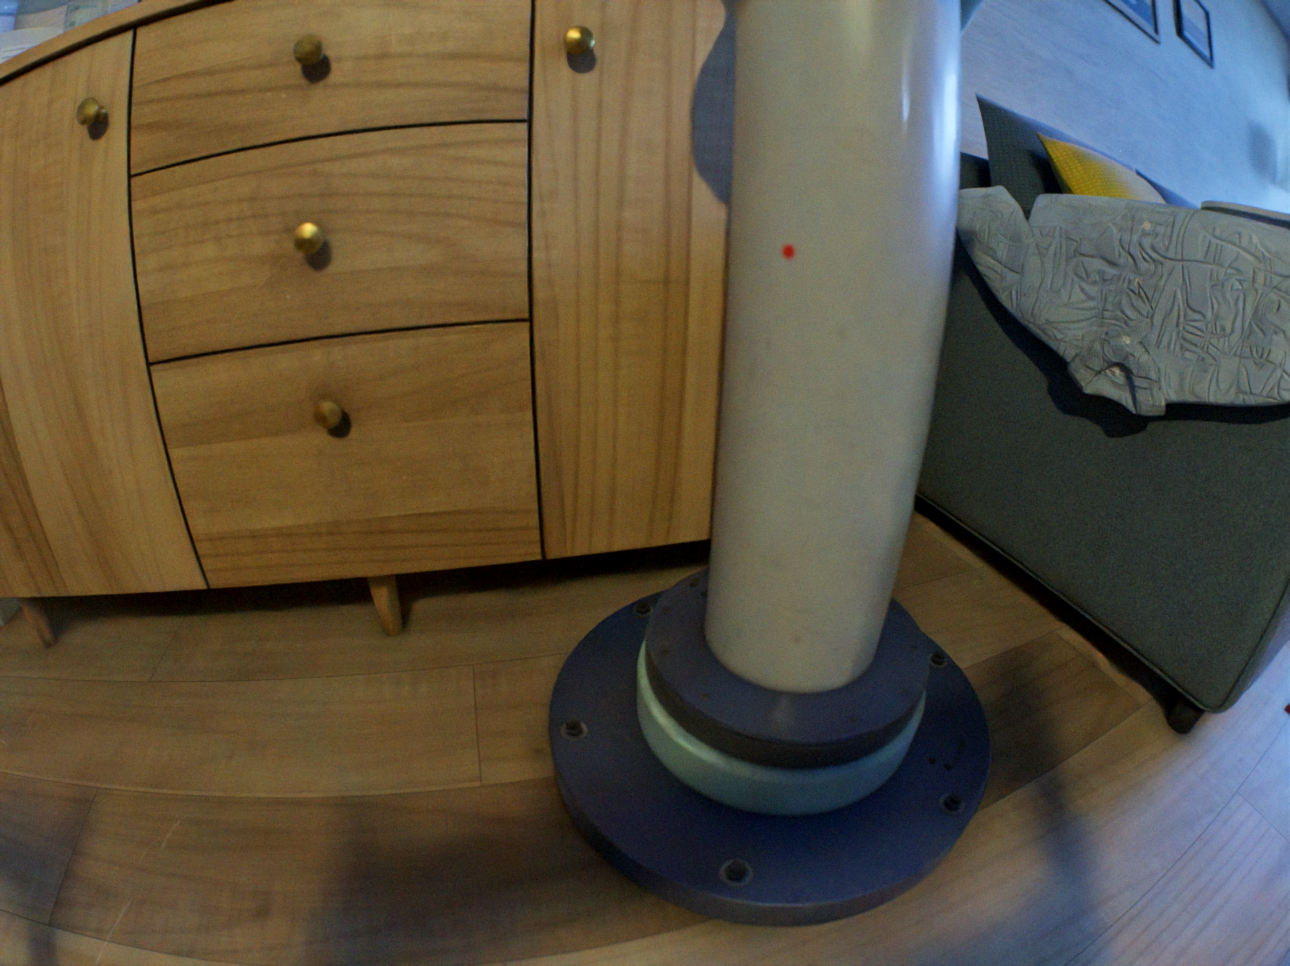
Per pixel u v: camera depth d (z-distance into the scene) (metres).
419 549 0.626
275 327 0.490
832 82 0.291
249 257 0.455
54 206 0.349
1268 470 0.382
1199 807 0.390
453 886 0.407
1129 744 0.505
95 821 0.354
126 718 0.495
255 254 0.456
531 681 0.664
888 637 0.531
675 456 0.670
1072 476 0.674
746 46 0.324
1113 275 0.540
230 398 0.500
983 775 0.462
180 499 0.523
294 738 0.536
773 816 0.445
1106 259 0.546
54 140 0.320
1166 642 0.517
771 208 0.346
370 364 0.535
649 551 0.952
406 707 0.606
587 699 0.581
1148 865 0.352
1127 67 1.047
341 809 0.463
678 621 0.560
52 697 0.481
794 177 0.327
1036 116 1.046
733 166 0.382
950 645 0.718
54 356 0.407
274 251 0.462
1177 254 0.445
